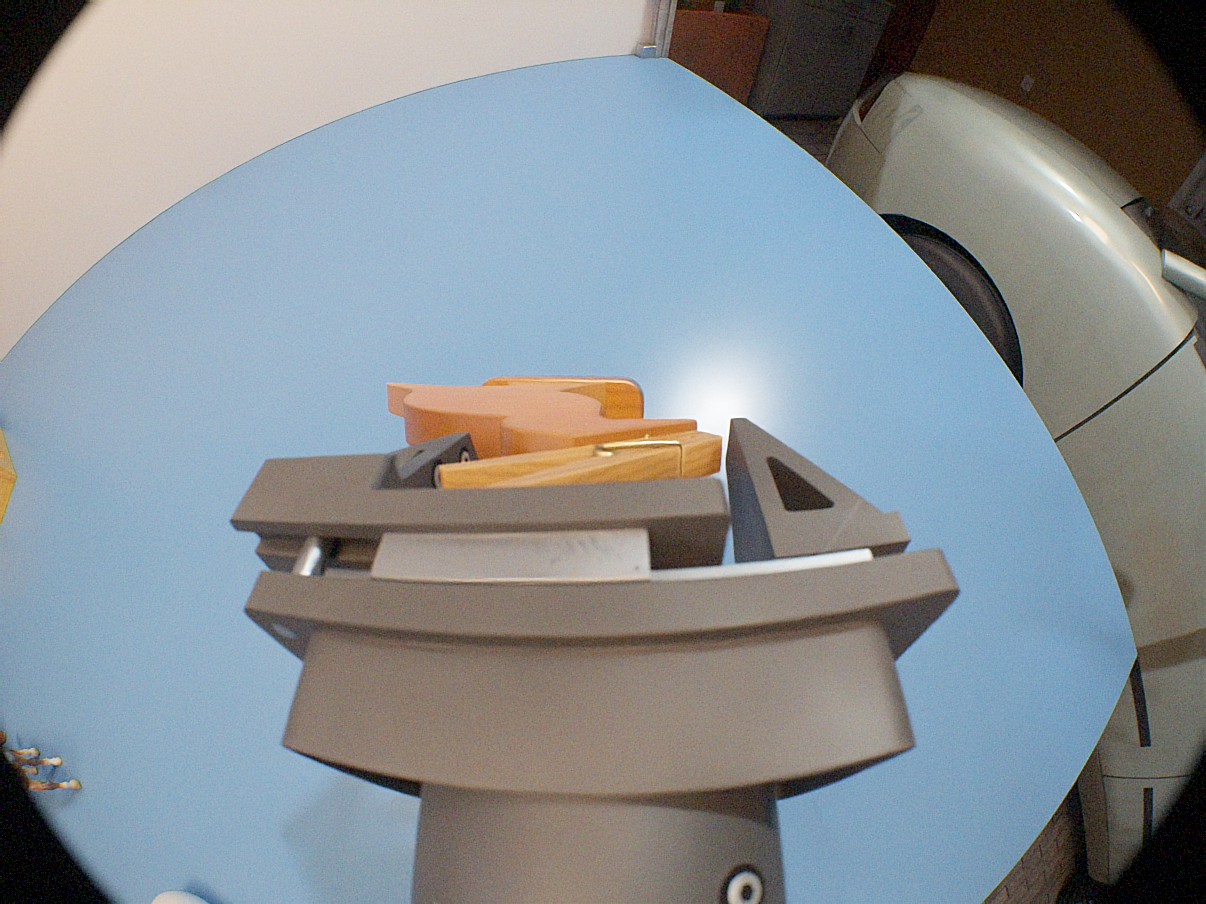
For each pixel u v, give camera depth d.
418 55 0.525
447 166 0.482
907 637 0.057
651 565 0.070
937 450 0.364
